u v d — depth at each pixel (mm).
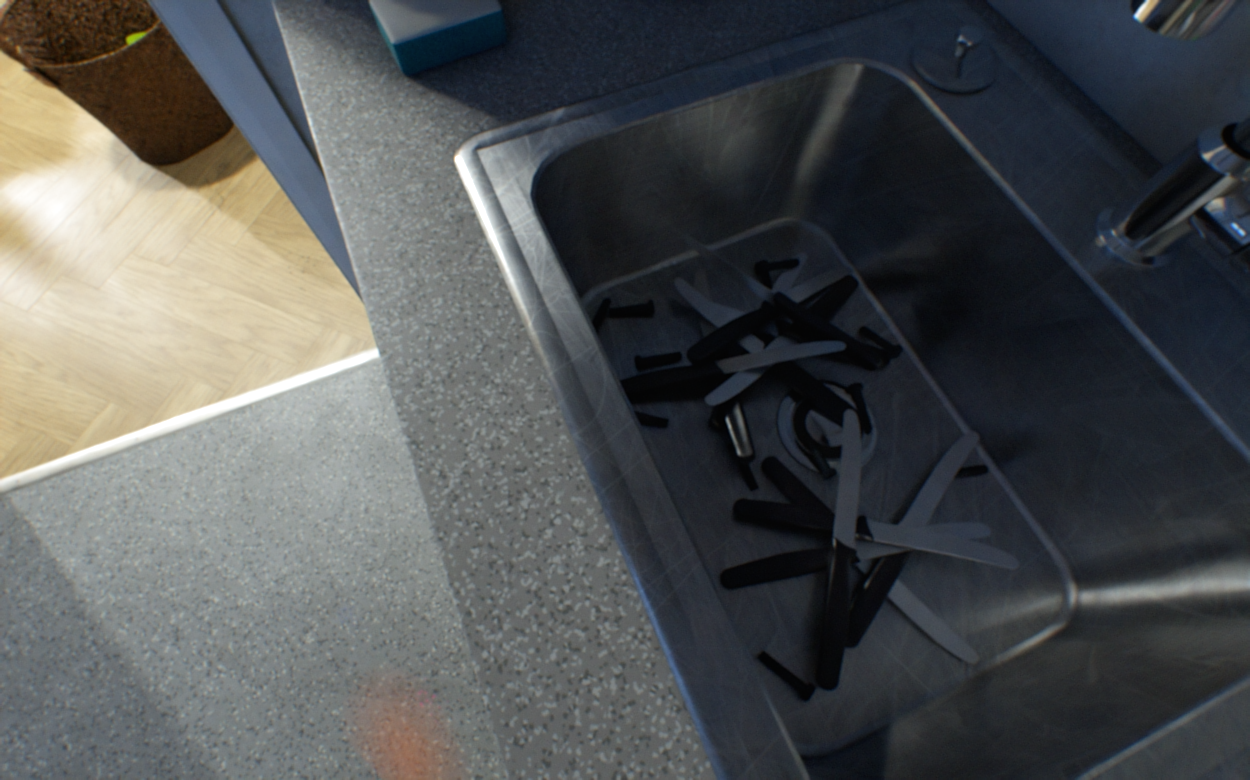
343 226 412
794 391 544
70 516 1243
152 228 1551
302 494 1261
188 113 1570
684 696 291
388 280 393
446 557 320
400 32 449
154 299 1462
